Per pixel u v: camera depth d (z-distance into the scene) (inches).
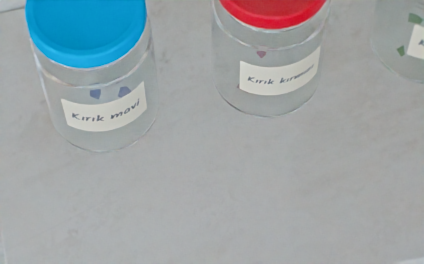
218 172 28.19
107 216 27.69
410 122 28.76
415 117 28.83
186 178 28.12
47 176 28.19
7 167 28.32
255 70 26.63
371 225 27.50
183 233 27.46
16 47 29.90
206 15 30.29
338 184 28.00
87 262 27.15
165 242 27.36
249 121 28.83
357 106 28.99
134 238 27.42
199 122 28.83
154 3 30.48
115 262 27.14
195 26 30.14
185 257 27.18
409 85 29.25
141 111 27.33
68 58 24.43
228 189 27.98
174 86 29.32
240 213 27.68
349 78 29.37
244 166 28.26
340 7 30.36
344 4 30.40
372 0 30.45
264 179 28.09
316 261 27.10
